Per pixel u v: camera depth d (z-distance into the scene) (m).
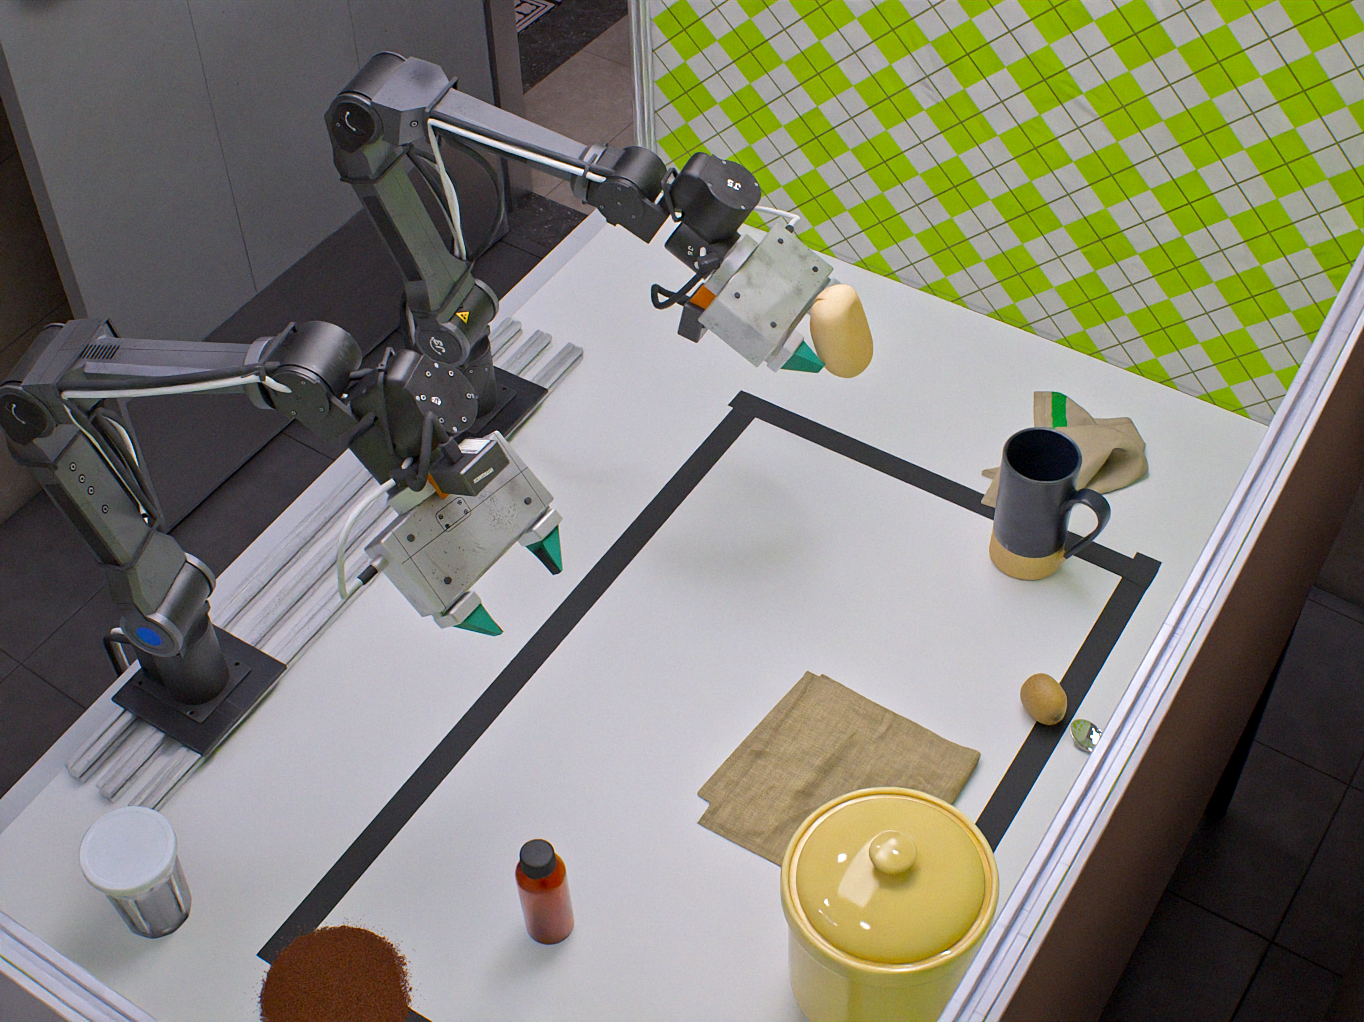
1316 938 2.367
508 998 1.535
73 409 1.380
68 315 2.782
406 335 1.993
